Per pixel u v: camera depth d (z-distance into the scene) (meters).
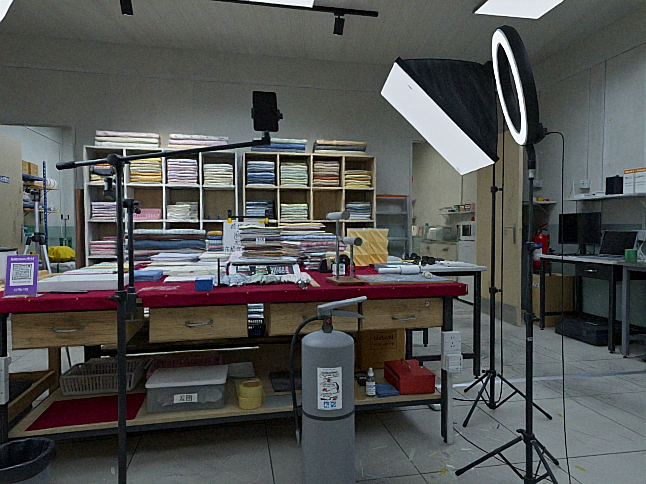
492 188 2.404
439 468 1.882
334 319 1.983
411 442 2.104
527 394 1.727
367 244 2.838
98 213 4.271
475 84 2.278
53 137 7.953
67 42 4.414
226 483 1.777
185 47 4.598
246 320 1.905
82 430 1.815
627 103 3.966
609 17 4.016
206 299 1.782
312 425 1.616
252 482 1.782
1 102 4.318
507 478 1.814
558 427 2.272
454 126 2.193
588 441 2.130
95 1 3.694
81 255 4.278
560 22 4.091
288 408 1.975
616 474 1.857
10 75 4.326
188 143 4.371
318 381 1.599
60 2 3.721
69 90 4.430
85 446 2.092
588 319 4.226
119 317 1.453
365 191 5.001
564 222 4.362
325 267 2.526
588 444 2.102
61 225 8.222
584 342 3.925
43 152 7.532
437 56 4.848
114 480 1.811
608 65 4.162
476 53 4.778
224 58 4.713
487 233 5.099
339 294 1.892
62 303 1.678
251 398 1.959
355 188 4.684
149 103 4.579
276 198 4.654
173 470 1.875
